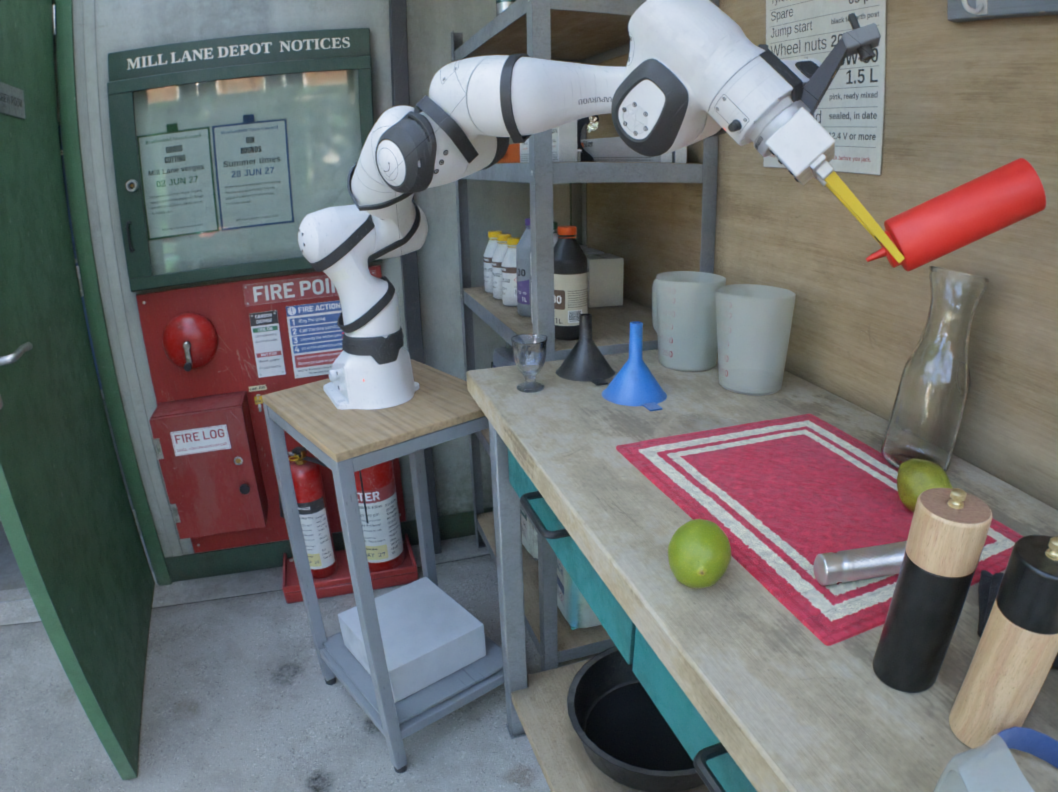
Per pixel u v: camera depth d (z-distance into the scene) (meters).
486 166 0.995
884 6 0.798
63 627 1.114
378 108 1.775
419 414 1.238
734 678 0.482
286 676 1.671
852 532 0.662
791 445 0.872
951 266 0.803
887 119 0.856
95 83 1.472
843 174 0.969
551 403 1.050
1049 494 0.694
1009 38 0.628
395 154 0.866
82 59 1.436
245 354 1.880
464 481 2.290
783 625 0.538
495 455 1.217
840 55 0.548
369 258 1.193
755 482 0.778
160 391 1.825
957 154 0.753
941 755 0.386
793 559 0.621
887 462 0.814
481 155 0.943
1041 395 0.694
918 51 0.769
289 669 1.698
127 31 1.455
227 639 1.799
